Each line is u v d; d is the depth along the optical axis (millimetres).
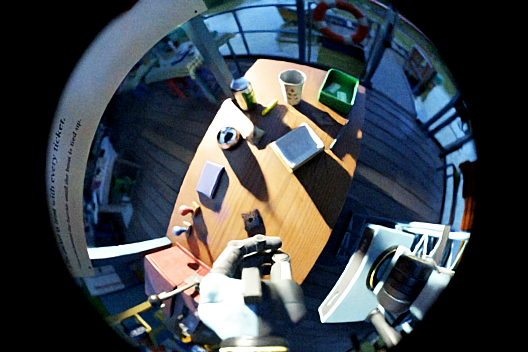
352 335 535
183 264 328
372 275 206
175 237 415
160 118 1791
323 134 381
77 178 65
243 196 393
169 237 420
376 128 1109
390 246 219
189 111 1634
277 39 2333
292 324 66
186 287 222
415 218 805
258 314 64
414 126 962
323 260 757
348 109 347
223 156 430
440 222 553
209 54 248
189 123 1583
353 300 206
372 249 234
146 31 66
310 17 655
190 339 305
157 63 961
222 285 93
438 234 92
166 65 949
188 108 1654
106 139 1227
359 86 383
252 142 419
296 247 338
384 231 235
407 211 865
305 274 315
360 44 1347
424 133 886
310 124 394
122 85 1863
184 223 394
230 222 387
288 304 84
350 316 186
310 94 414
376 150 1076
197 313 203
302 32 870
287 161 336
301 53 1201
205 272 348
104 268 692
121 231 1628
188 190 435
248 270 97
